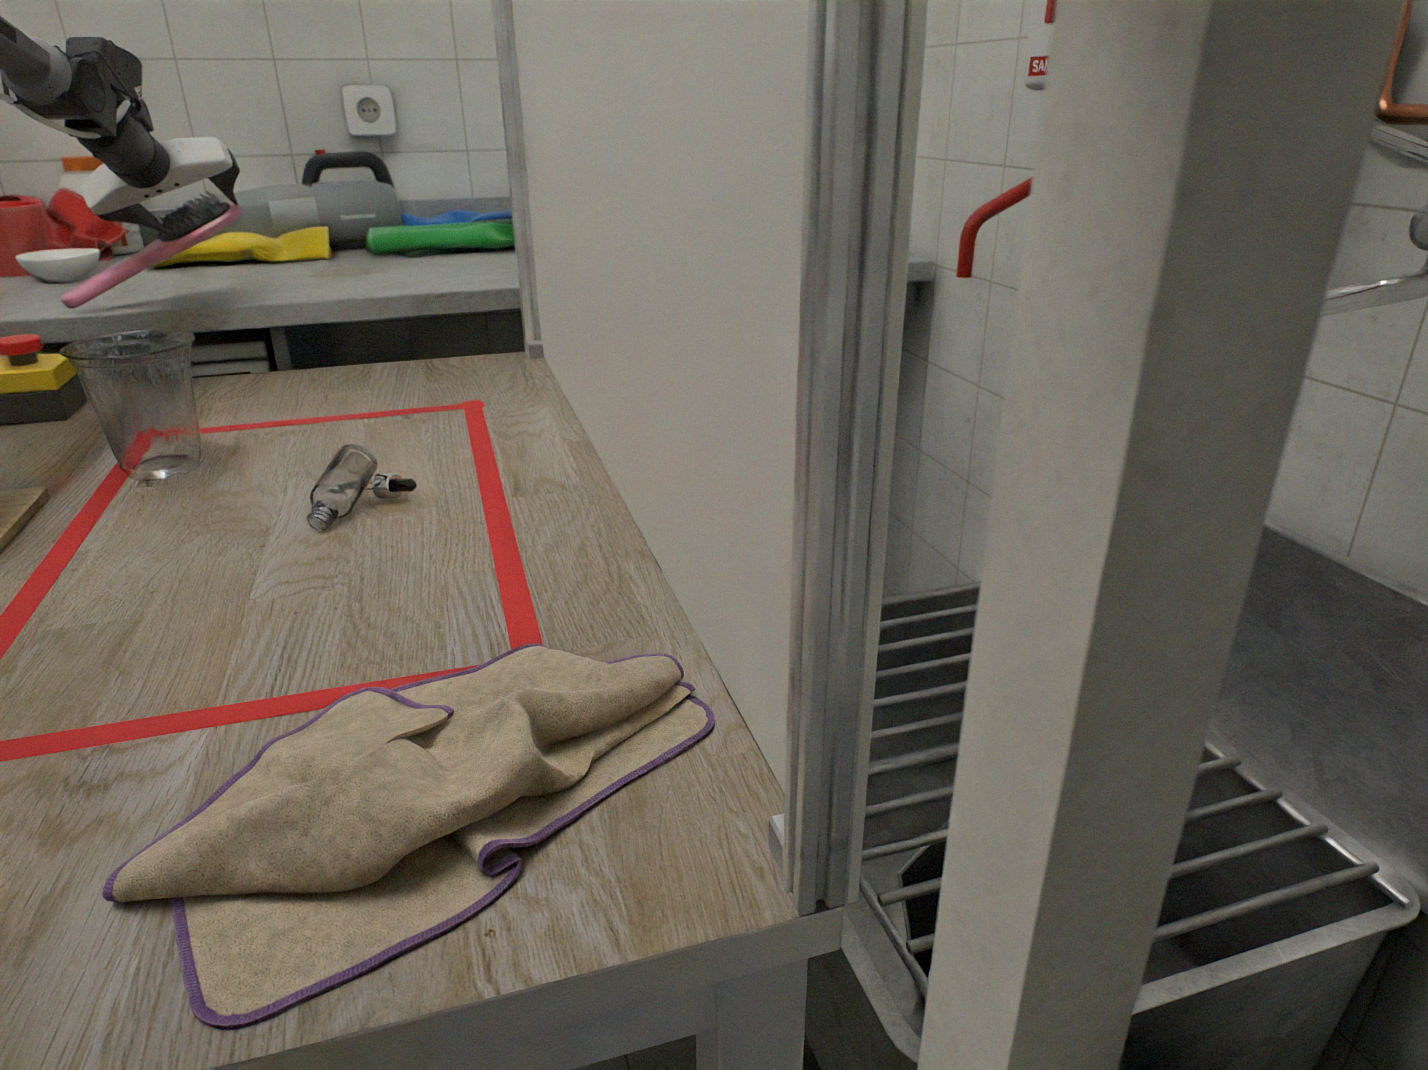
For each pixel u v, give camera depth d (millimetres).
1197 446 159
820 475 287
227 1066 313
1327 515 844
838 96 241
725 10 368
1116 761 187
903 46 242
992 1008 224
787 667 402
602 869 390
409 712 480
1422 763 772
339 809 378
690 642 552
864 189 258
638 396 633
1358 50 137
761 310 374
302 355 1321
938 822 1222
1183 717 187
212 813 419
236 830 376
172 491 773
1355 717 825
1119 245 149
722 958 363
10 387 921
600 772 443
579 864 393
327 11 1557
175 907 371
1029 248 171
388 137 1659
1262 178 141
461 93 1666
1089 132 152
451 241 1466
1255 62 132
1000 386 1300
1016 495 185
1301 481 865
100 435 904
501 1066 366
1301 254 149
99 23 1472
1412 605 761
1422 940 812
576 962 348
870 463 290
